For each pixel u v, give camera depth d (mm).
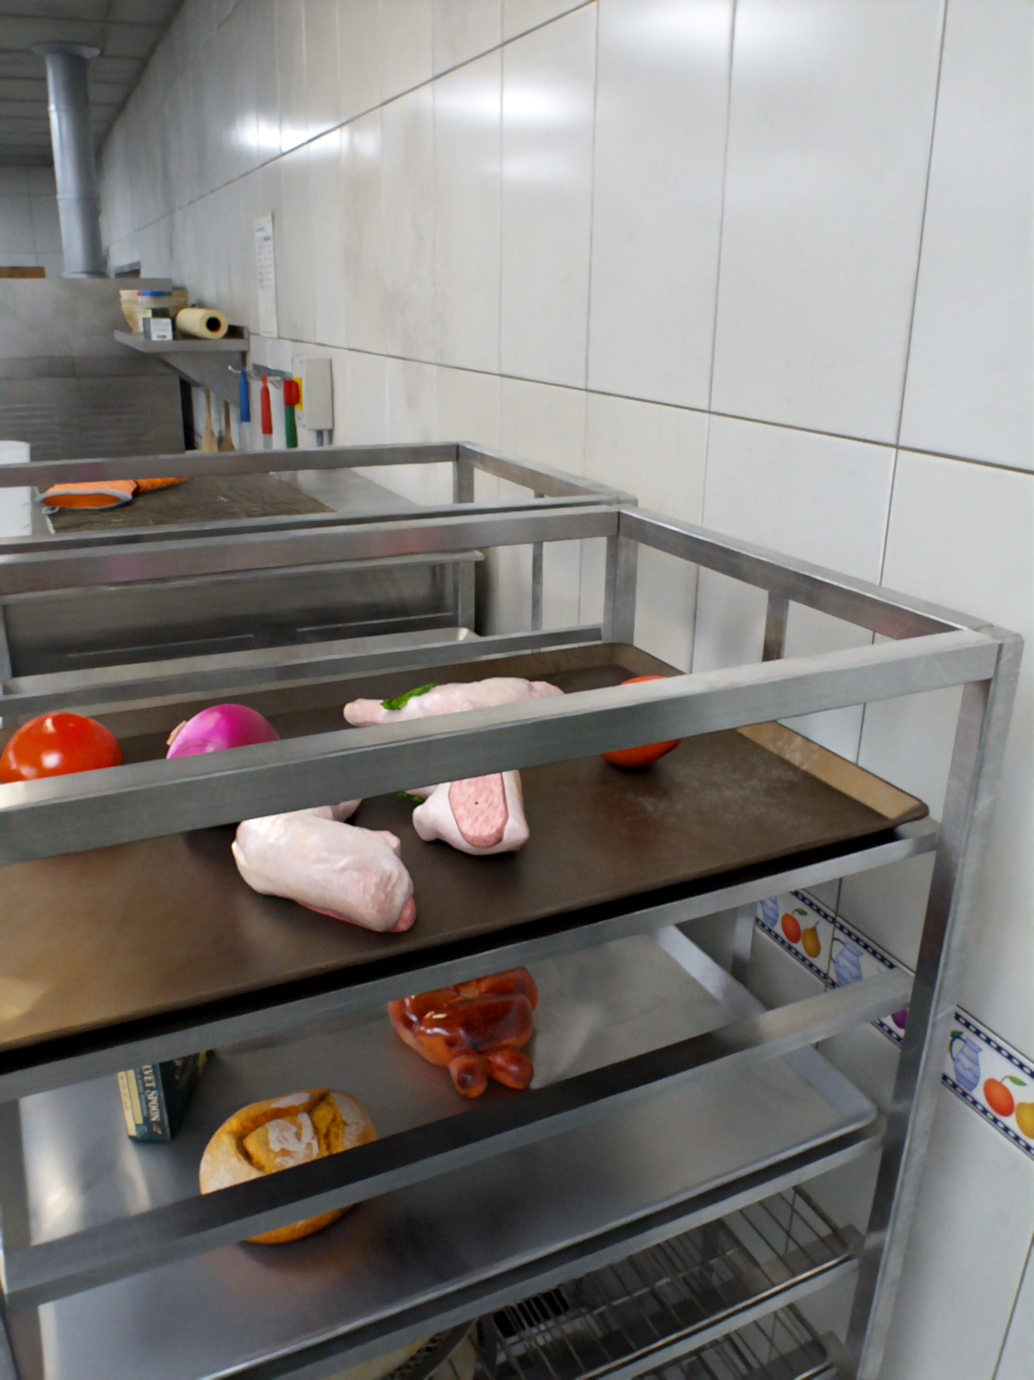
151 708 849
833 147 828
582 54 1156
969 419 744
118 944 568
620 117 1104
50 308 3844
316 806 464
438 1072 845
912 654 598
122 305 3939
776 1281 810
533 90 1271
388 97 1733
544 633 1089
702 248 1005
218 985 536
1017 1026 773
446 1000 865
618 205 1131
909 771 845
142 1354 607
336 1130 705
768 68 883
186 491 1740
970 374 738
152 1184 730
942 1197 866
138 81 4614
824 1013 726
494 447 1520
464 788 672
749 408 973
